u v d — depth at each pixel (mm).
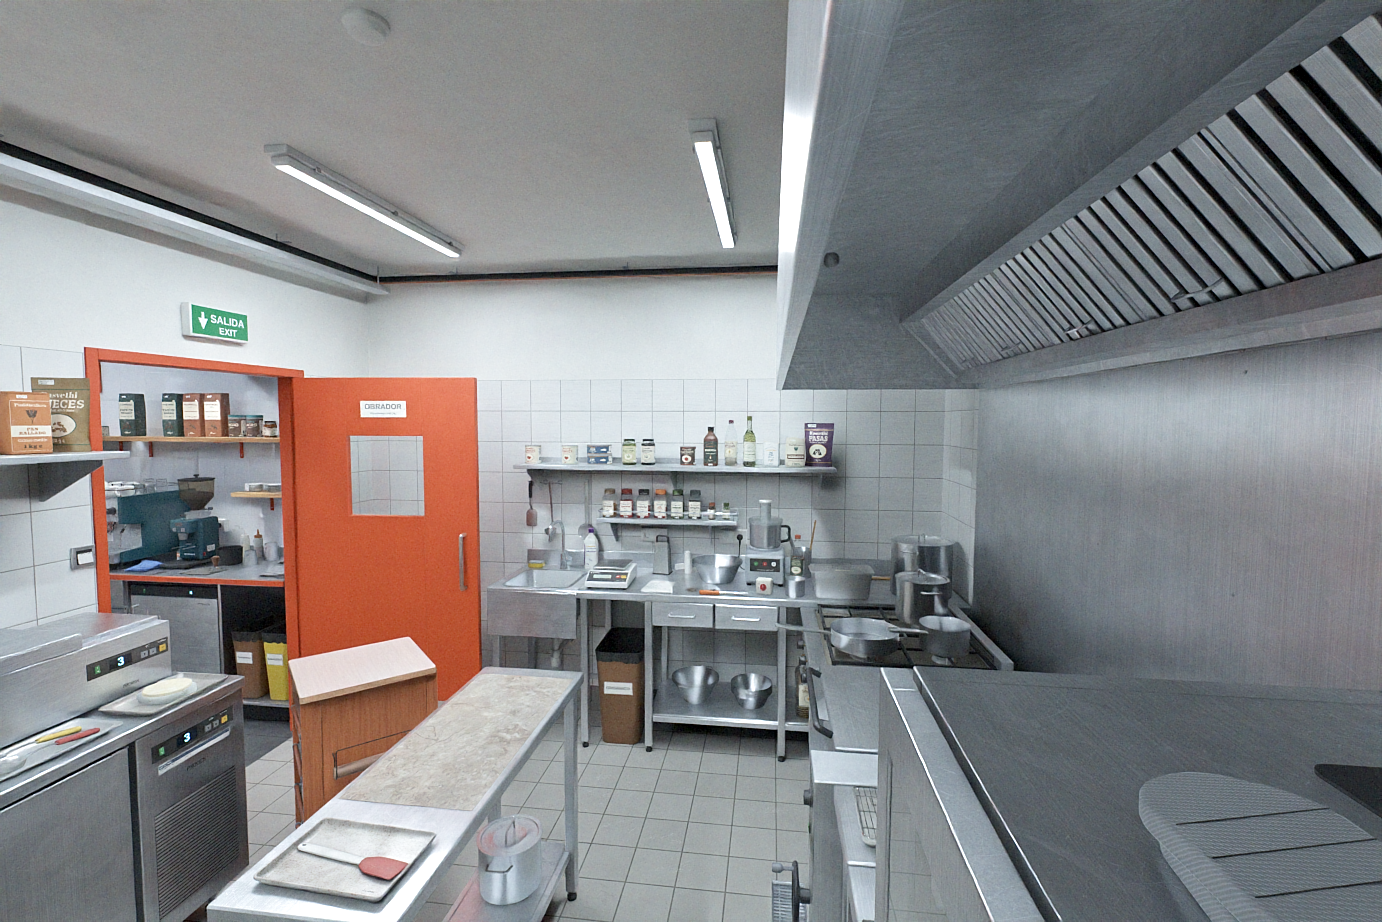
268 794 3018
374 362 4104
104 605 2487
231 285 3063
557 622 3409
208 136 2086
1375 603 1039
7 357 2169
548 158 2253
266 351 3279
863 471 3732
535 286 3931
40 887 1673
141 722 1947
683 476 3878
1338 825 454
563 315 3918
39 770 1679
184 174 2411
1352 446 1083
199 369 2960
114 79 1737
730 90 1785
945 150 1450
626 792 3043
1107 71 1121
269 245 3079
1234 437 1359
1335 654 1111
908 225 2006
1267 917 372
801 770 3239
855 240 2174
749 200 2676
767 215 2870
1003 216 1682
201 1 1412
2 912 1590
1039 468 2346
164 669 2237
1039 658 2328
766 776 3184
